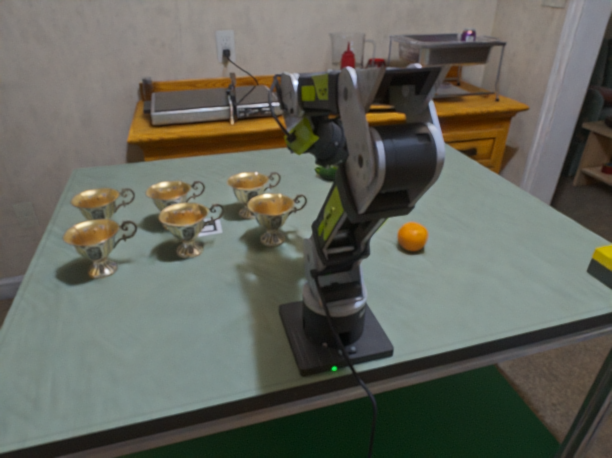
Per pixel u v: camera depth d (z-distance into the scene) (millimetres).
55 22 1501
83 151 1742
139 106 1608
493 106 1606
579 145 2986
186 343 653
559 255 856
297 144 611
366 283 779
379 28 1808
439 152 356
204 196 1085
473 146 1684
